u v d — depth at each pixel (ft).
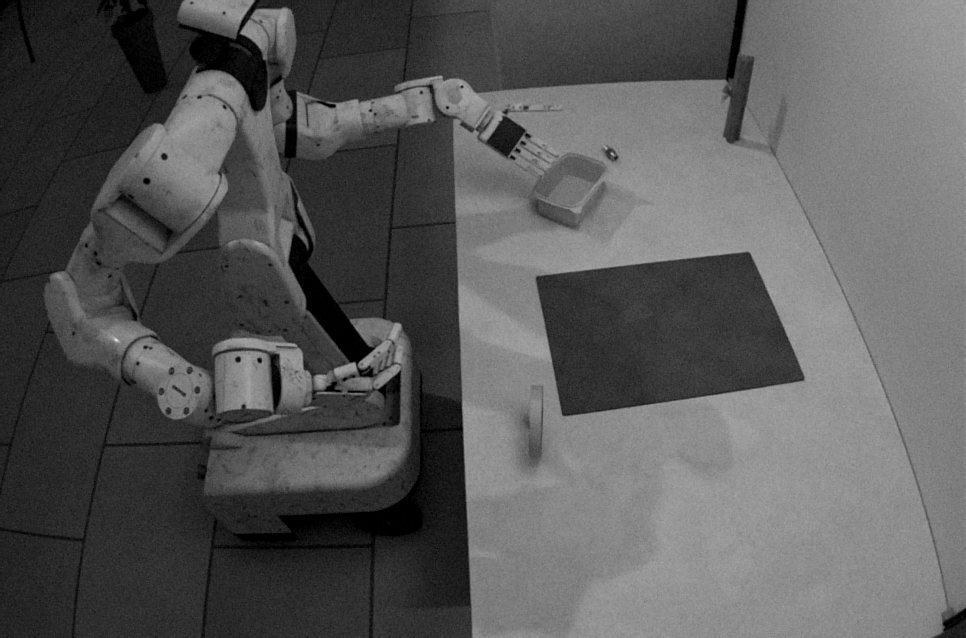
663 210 4.955
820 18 4.013
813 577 3.232
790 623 3.099
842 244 4.308
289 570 5.889
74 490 6.471
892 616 3.015
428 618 5.563
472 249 4.840
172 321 7.843
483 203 5.128
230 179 3.434
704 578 3.309
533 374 4.162
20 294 8.454
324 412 5.141
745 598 3.216
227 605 5.689
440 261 8.080
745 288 4.437
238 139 3.134
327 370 4.921
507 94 6.019
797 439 3.741
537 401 3.571
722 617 3.170
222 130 2.799
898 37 3.098
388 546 5.992
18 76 13.812
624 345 4.229
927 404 3.360
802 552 3.326
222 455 5.263
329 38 11.854
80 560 5.958
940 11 2.560
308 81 10.925
